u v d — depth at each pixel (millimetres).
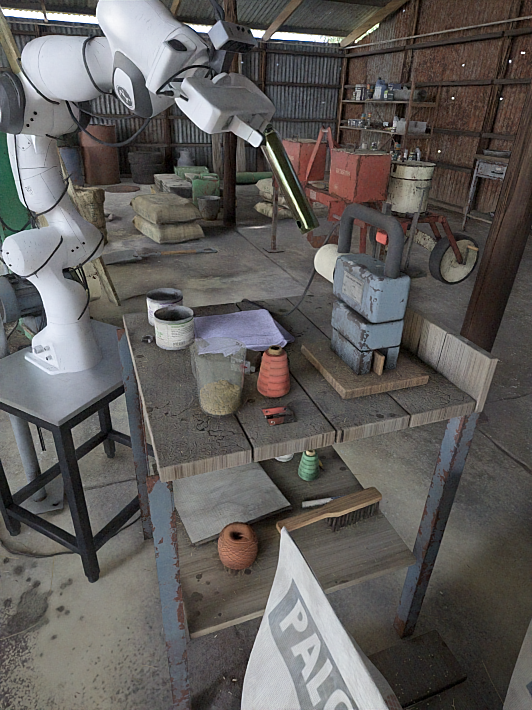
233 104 663
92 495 1710
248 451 744
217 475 1339
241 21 7885
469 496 1765
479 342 2014
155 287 3610
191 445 747
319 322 1184
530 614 1358
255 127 734
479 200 6454
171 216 4541
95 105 7895
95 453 1911
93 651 1230
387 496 1752
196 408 837
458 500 1745
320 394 891
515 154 1689
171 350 1027
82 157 7605
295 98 8956
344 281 926
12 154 1077
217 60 671
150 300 1105
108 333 1529
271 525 1213
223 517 1206
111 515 1631
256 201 6860
